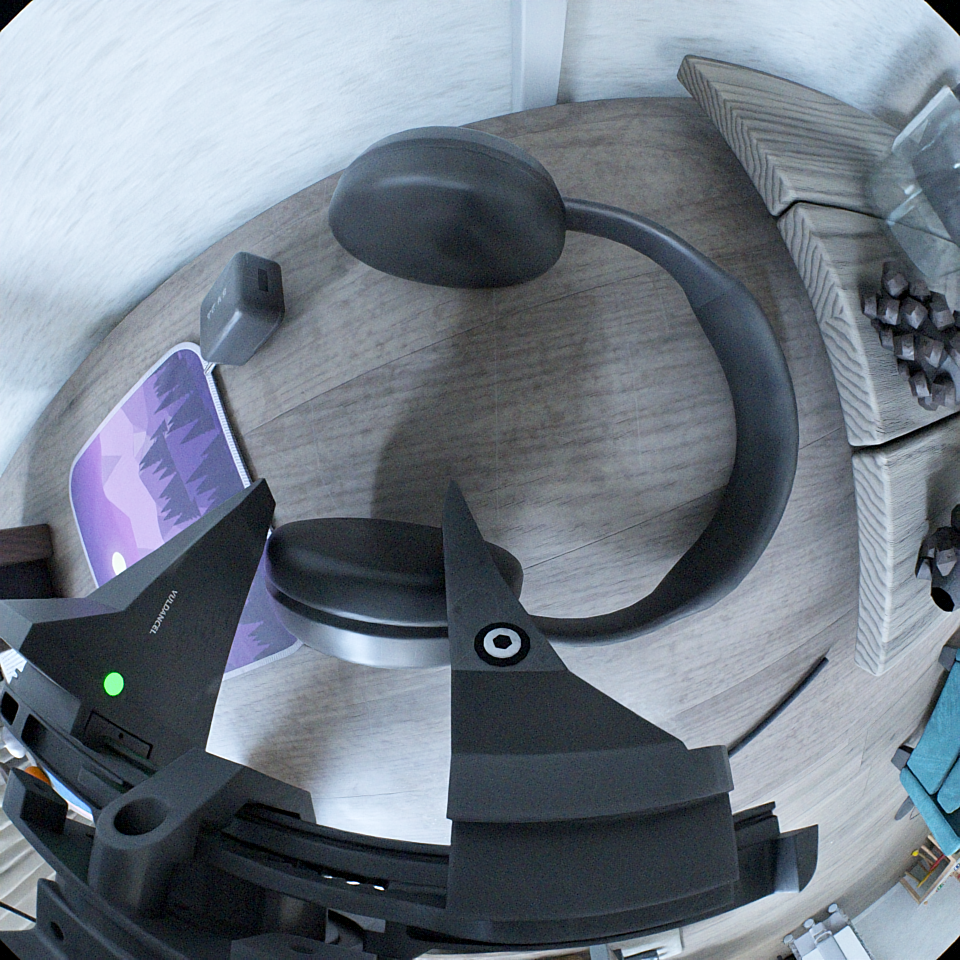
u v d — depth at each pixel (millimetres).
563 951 635
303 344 159
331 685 164
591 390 151
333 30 83
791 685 148
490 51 121
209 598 79
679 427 149
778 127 94
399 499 158
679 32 101
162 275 188
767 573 148
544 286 151
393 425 157
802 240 105
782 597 148
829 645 146
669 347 148
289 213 158
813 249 102
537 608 156
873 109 107
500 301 153
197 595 75
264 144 137
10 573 142
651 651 153
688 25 93
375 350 157
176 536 76
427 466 157
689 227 145
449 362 155
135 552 168
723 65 93
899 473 98
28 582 158
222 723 171
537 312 152
